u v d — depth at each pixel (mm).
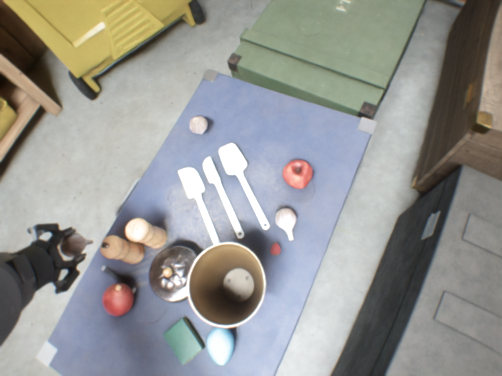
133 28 1576
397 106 1526
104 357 699
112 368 688
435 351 634
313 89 1016
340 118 852
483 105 782
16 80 1469
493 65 823
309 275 712
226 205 791
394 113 1514
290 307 692
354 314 1213
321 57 1045
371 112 955
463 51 1118
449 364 621
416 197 1350
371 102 970
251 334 682
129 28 1569
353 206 1372
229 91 935
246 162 839
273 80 1060
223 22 1891
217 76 962
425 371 622
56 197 1590
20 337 1340
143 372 678
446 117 1091
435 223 792
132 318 727
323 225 750
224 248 634
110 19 1473
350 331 1192
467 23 1182
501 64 821
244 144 861
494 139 789
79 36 1456
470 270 684
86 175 1614
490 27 894
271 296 706
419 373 623
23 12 1190
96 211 1529
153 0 1553
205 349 682
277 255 738
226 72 1745
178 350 667
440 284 684
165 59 1841
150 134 1657
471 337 630
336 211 758
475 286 669
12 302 360
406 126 1480
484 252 693
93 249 1457
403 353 642
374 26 1081
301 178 739
